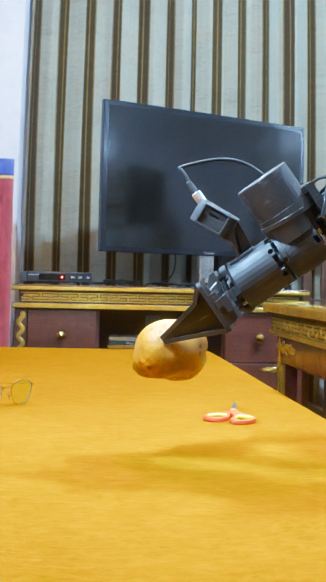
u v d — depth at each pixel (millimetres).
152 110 2925
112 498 735
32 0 3483
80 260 3433
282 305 1924
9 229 2636
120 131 2862
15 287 2806
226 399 1419
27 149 3436
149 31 3463
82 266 3439
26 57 3418
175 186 2975
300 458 931
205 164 3038
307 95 3561
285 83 3530
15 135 3269
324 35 3524
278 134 3207
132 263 3479
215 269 3501
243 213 3125
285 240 872
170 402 1365
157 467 868
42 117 3422
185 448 976
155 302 2871
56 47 3431
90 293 2850
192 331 884
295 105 3503
